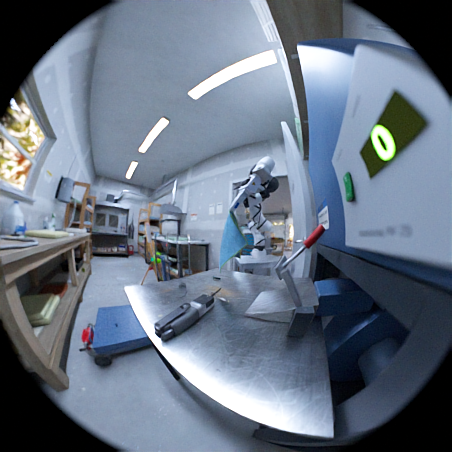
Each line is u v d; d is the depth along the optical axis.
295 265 0.978
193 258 2.630
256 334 0.160
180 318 0.162
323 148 0.186
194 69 0.383
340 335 0.102
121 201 3.055
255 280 0.523
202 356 0.093
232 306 0.293
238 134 1.855
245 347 0.122
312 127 0.193
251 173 0.510
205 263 2.317
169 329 0.127
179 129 1.542
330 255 0.237
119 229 2.850
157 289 0.320
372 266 0.053
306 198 0.588
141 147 1.623
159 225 3.740
